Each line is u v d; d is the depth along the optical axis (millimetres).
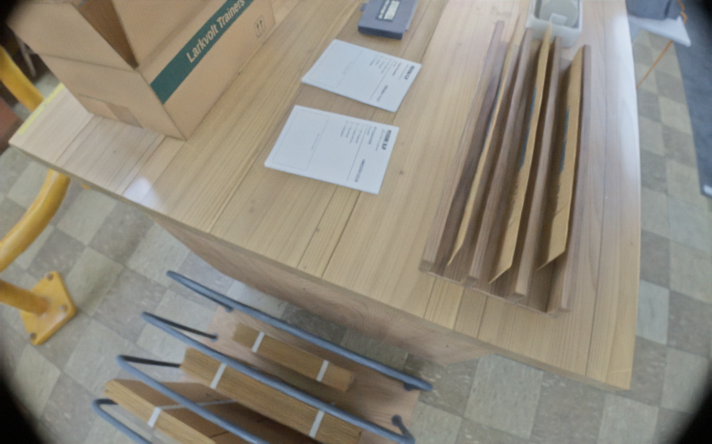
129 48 523
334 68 512
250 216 401
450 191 364
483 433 1026
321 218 397
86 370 1125
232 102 487
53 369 1121
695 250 1280
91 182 431
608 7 593
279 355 907
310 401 648
